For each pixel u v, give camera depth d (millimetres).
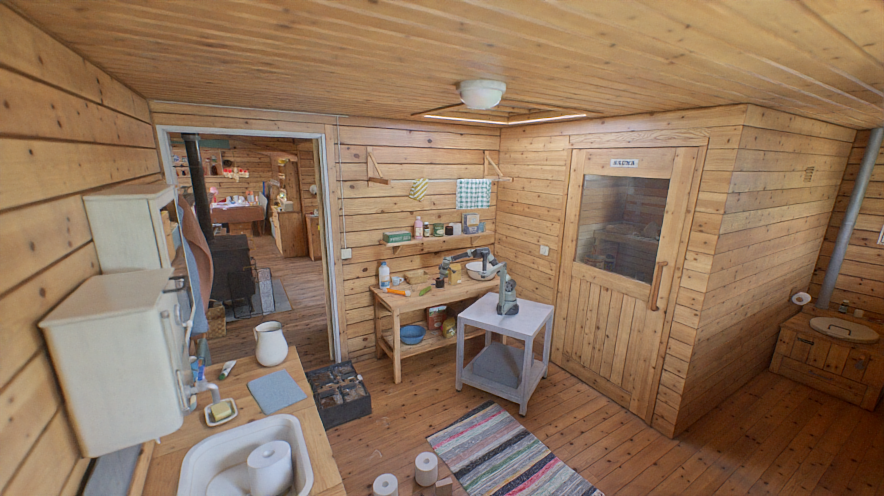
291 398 1383
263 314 3955
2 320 584
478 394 2681
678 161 2042
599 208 4391
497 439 2246
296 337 3473
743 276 2272
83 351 702
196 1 716
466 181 2813
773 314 2852
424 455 1988
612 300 2535
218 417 1254
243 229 7615
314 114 2450
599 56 1042
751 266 2308
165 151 2071
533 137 2994
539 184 2985
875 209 2843
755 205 2099
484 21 791
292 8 741
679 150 2031
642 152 2214
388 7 727
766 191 2140
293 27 850
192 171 3703
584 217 4276
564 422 2411
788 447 2234
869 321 2854
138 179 1558
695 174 1967
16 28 753
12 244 638
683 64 1100
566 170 2720
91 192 1024
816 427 2410
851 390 2640
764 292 2582
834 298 3104
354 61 1140
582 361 2838
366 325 3053
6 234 625
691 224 2019
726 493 1913
